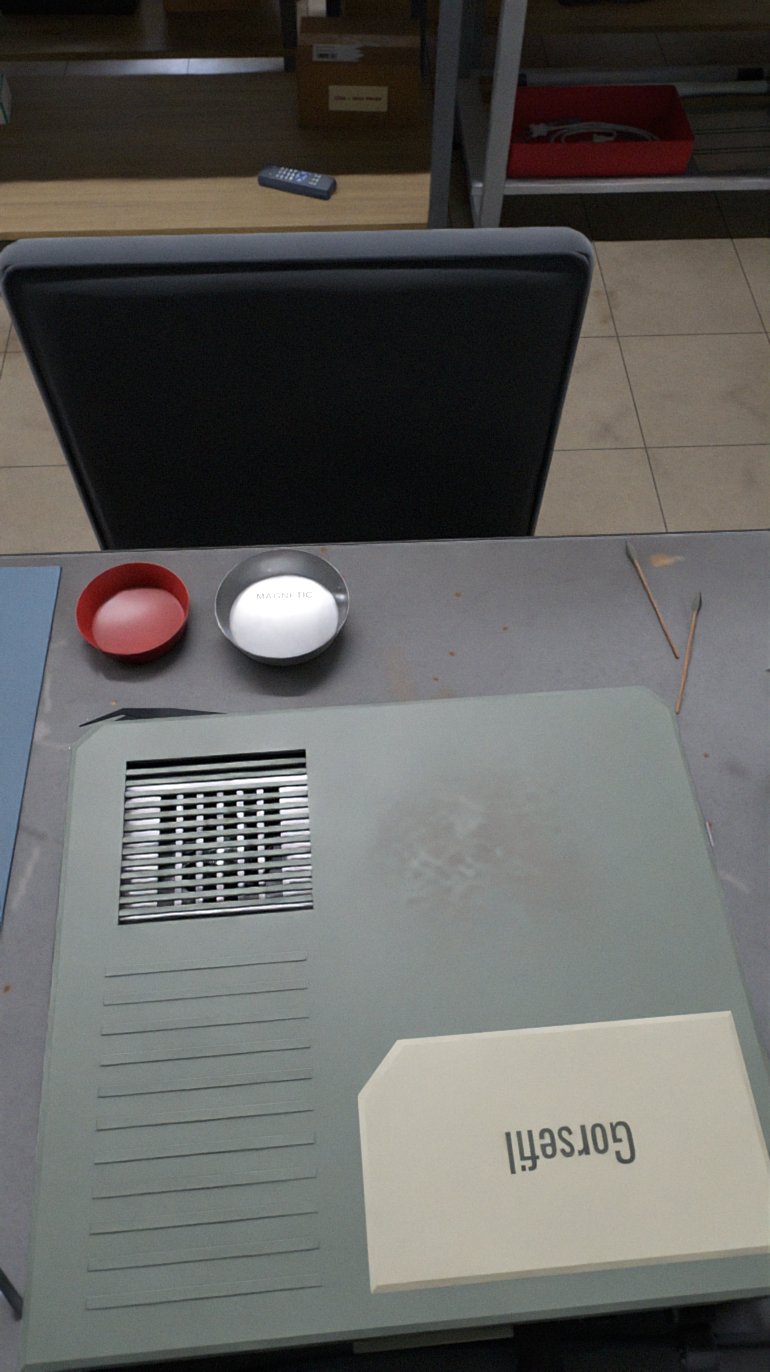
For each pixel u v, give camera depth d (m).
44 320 0.650
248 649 0.575
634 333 1.918
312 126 1.954
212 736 0.470
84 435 0.740
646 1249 0.362
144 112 1.972
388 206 1.823
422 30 2.002
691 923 0.427
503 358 0.694
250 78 2.041
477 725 0.475
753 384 1.849
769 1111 0.389
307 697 0.569
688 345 1.902
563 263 0.638
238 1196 0.370
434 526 0.847
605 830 0.449
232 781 0.473
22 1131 0.450
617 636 0.594
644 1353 0.409
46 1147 0.378
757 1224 0.367
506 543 0.629
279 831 0.447
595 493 1.705
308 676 0.577
